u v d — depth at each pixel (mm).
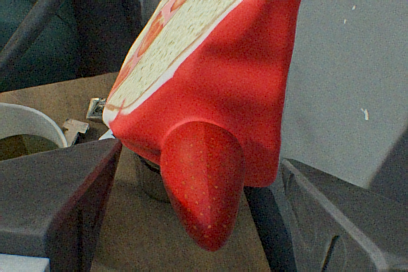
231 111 106
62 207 60
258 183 131
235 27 90
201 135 101
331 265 75
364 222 71
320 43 282
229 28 91
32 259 54
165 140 110
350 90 260
